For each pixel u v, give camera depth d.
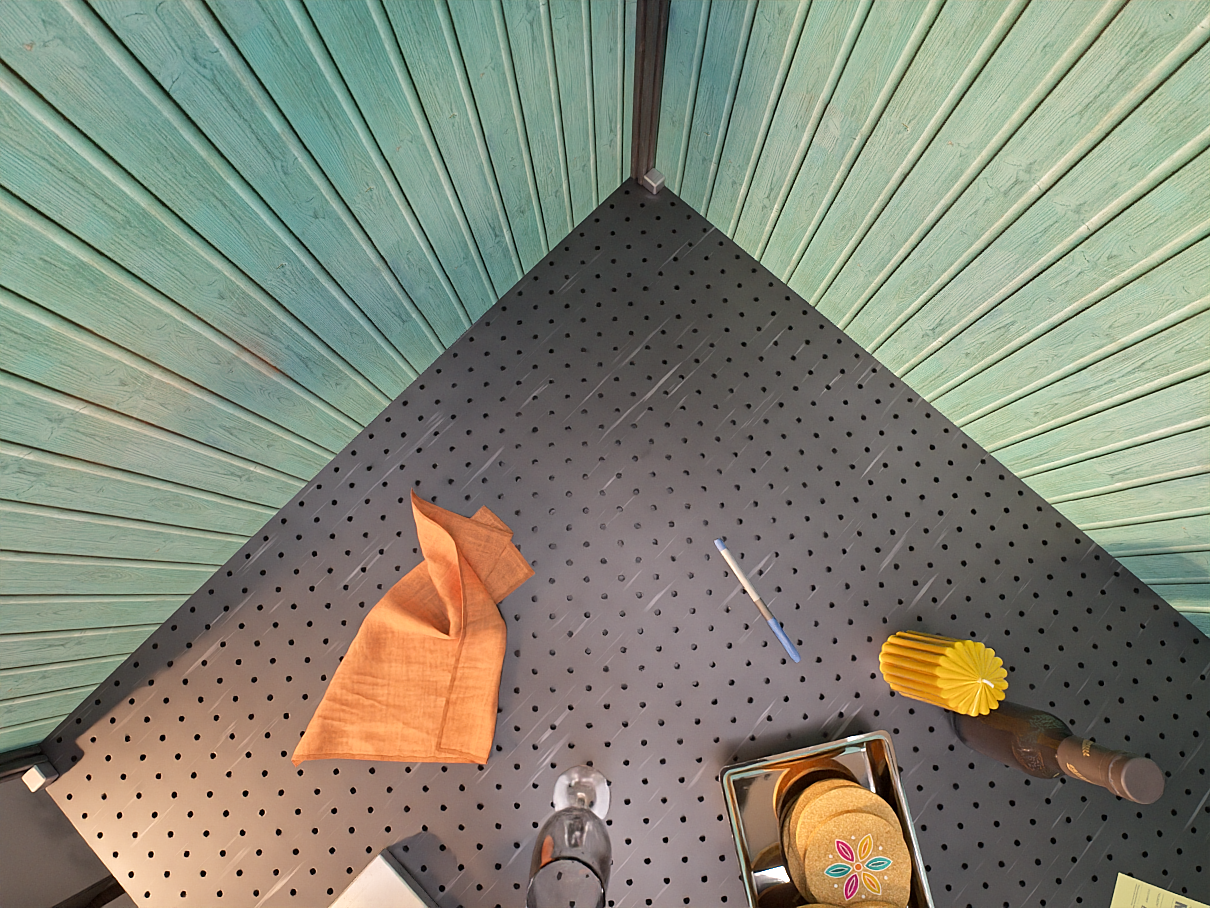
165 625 0.649
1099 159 0.375
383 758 0.620
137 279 0.358
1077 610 0.647
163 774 0.619
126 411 0.419
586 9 0.487
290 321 0.482
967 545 0.662
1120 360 0.471
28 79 0.254
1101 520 0.628
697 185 0.704
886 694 0.632
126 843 0.606
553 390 0.700
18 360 0.336
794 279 0.706
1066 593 0.651
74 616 0.528
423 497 0.676
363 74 0.377
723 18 0.500
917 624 0.646
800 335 0.712
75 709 0.632
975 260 0.501
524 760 0.621
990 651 0.532
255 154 0.360
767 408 0.694
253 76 0.327
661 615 0.649
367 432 0.691
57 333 0.343
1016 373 0.562
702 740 0.624
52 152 0.280
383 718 0.628
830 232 0.602
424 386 0.709
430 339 0.667
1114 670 0.635
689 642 0.644
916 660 0.573
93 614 0.547
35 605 0.481
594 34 0.516
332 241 0.456
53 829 1.263
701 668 0.638
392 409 0.697
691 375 0.703
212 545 0.619
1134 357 0.460
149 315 0.381
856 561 0.659
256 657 0.642
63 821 1.295
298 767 0.620
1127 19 0.313
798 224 0.628
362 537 0.667
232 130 0.339
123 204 0.322
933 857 0.600
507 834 0.607
